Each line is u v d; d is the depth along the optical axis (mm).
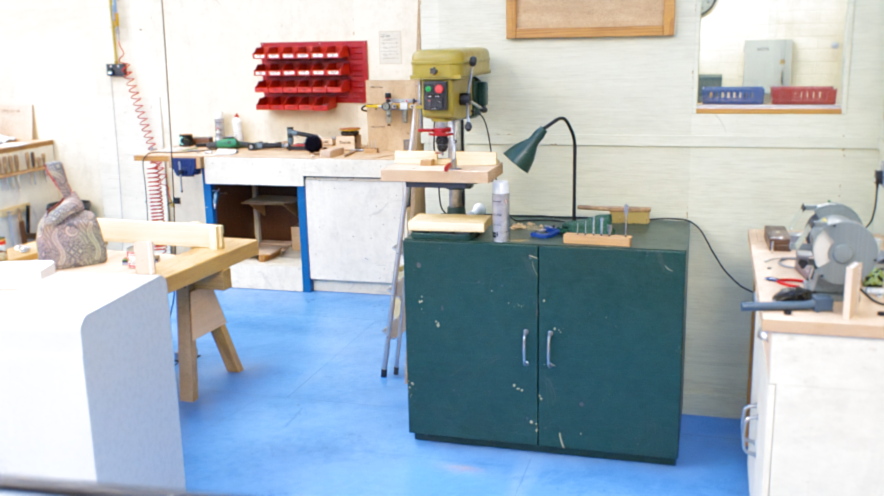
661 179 3849
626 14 3728
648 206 3888
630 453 3546
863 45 3531
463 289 3580
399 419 4048
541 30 3813
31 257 4390
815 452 2524
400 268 5312
